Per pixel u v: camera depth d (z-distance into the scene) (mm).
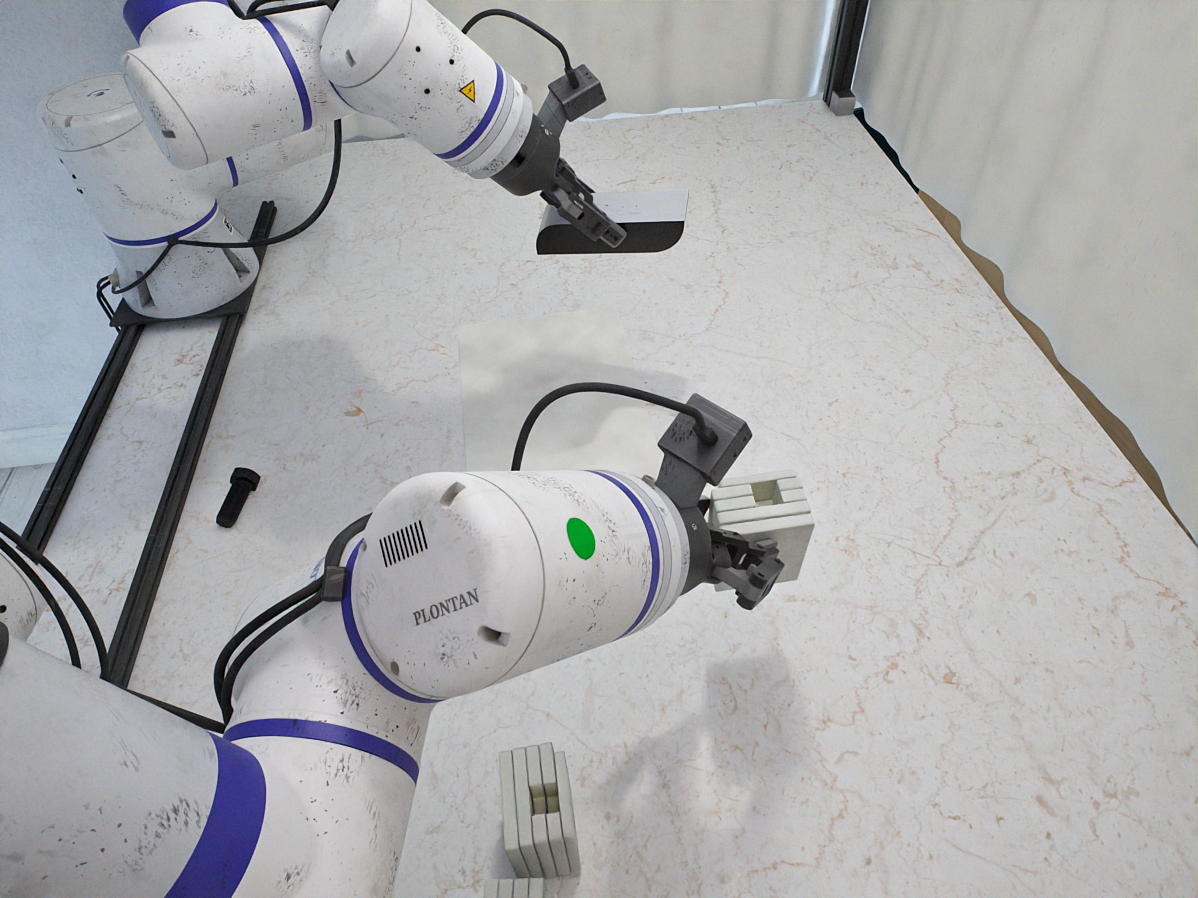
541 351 1079
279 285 1216
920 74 1303
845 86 1534
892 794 664
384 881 348
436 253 1260
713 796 668
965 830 642
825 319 1105
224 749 316
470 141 685
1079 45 952
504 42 1463
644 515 412
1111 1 894
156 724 290
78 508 919
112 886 260
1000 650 750
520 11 1425
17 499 2131
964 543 836
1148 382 900
